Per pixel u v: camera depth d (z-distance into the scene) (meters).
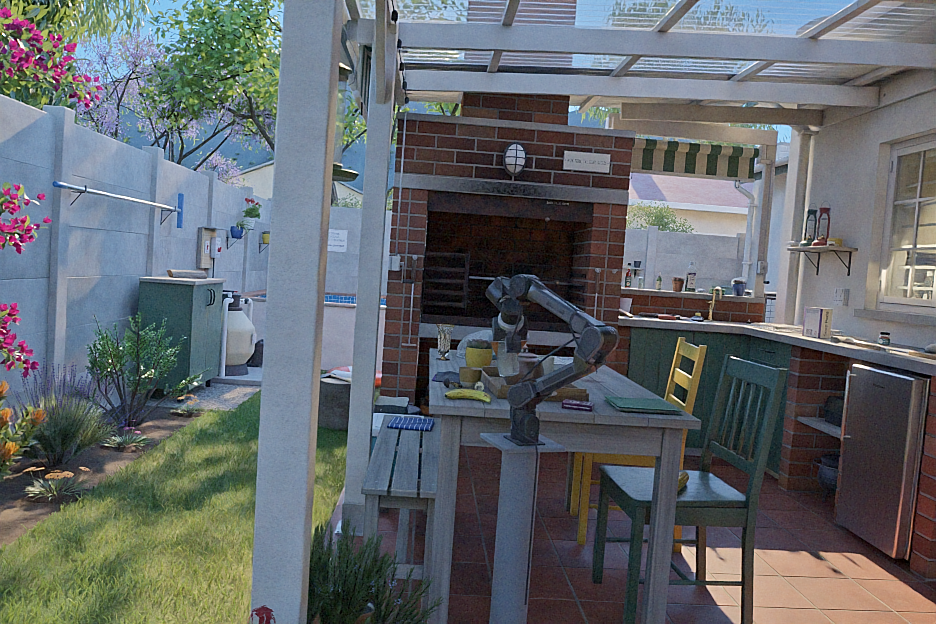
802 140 5.378
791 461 4.310
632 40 3.588
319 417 5.151
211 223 7.326
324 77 1.367
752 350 4.937
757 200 10.399
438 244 5.363
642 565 3.059
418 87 4.419
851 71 4.373
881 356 3.443
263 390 1.398
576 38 3.575
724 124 5.561
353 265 10.410
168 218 6.238
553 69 4.513
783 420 4.444
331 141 1.425
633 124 5.389
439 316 4.843
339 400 5.085
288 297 1.389
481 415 2.228
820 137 5.321
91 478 3.667
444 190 4.751
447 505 2.281
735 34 3.776
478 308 5.409
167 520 3.183
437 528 2.284
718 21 3.558
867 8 3.194
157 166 5.793
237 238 8.041
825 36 3.737
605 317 4.860
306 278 1.388
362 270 3.130
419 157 4.740
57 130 4.279
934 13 3.363
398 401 4.477
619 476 2.703
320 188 1.379
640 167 5.466
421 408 5.108
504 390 2.400
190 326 5.579
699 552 2.880
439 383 2.626
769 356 4.687
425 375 5.418
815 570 3.122
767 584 2.942
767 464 4.608
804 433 4.303
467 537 3.246
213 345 6.191
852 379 3.610
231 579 2.656
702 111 5.187
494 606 2.041
